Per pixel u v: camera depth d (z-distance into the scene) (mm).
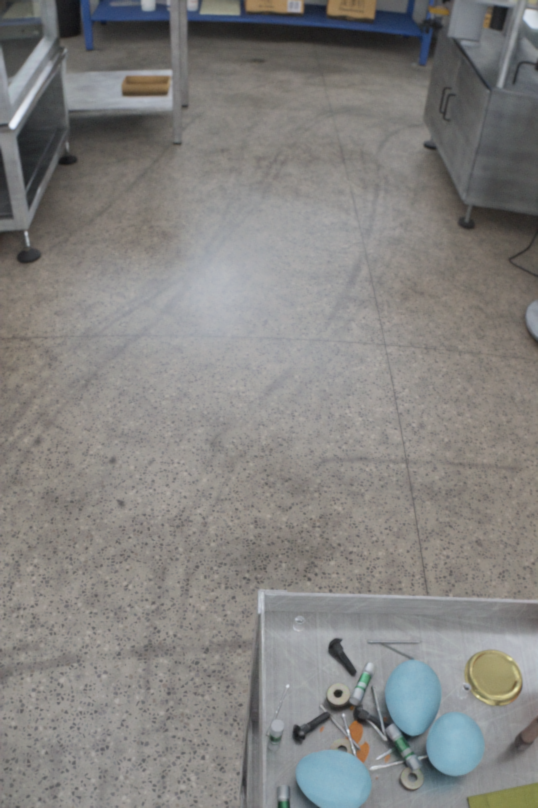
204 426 2055
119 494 1927
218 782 1564
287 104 3285
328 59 3734
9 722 1610
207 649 1715
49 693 1648
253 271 2445
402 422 2095
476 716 794
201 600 1777
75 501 1912
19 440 2014
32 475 1952
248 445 2025
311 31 4050
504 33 2509
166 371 2165
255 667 980
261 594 818
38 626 1729
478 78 2219
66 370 2160
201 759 1587
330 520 1908
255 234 2573
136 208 2657
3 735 1595
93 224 2592
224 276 2423
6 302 2334
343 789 690
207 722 1628
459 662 825
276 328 2285
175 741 1604
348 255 2526
